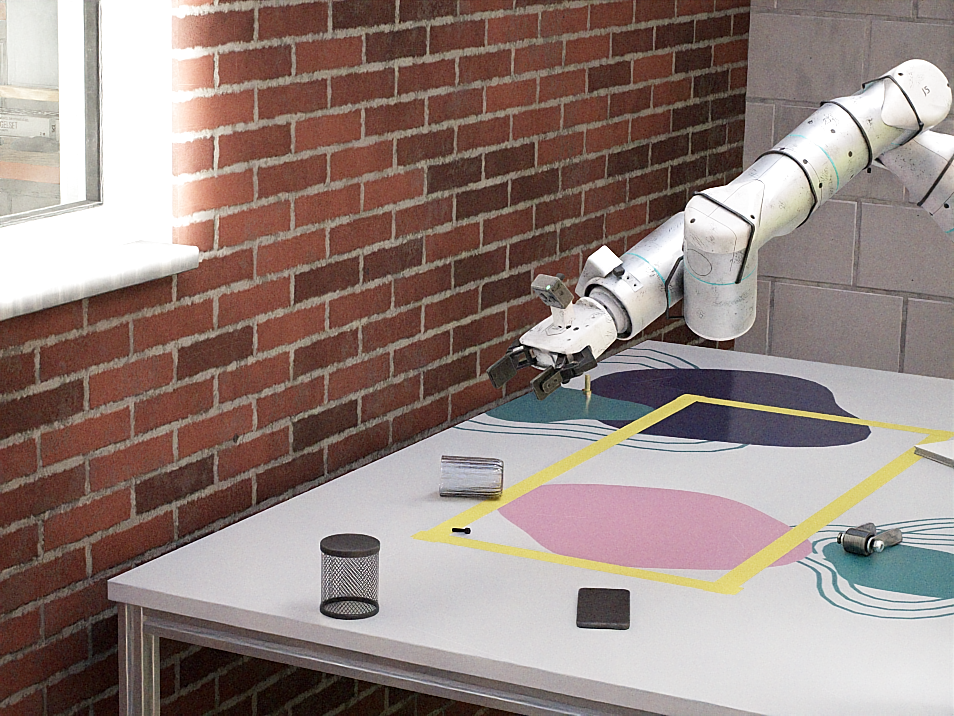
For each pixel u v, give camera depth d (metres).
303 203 3.843
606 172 4.878
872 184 5.418
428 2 4.126
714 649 3.108
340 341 4.003
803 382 4.623
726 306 3.192
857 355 5.512
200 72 3.537
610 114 4.860
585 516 3.693
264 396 3.810
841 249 5.483
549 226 4.670
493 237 4.460
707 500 3.797
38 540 3.326
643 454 4.066
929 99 3.290
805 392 4.541
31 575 3.322
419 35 4.113
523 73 4.486
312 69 3.816
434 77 4.179
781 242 5.550
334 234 3.942
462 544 3.534
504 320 4.545
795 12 5.434
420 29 4.113
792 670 3.036
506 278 4.530
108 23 3.441
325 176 3.893
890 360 5.476
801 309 5.558
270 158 3.738
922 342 5.431
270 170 3.742
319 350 3.945
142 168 3.547
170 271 3.462
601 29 4.771
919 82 3.290
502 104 4.425
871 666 3.057
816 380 4.643
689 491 3.846
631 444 4.130
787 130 5.492
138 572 3.368
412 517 3.667
